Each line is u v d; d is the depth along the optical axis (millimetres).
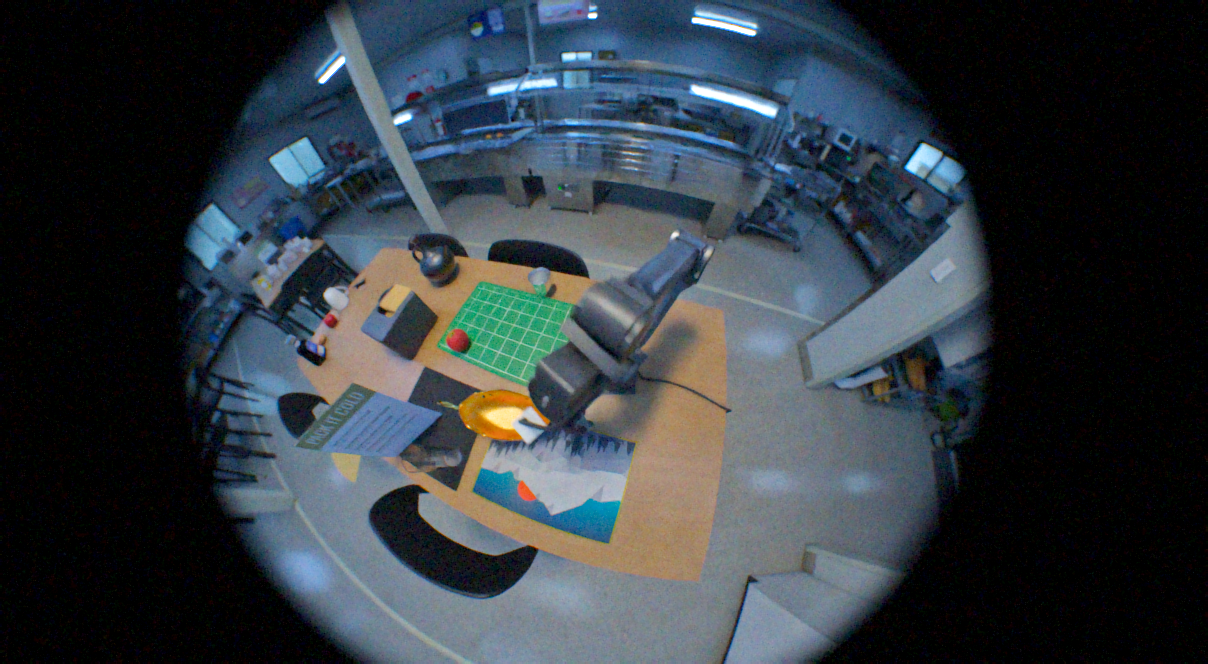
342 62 1156
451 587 251
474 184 2978
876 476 727
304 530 583
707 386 549
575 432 341
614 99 3876
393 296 556
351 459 949
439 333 655
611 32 2802
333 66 1060
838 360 939
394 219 2637
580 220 2207
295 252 1170
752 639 325
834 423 1015
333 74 1310
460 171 2039
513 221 2251
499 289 743
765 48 2002
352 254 2248
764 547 704
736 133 3721
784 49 1684
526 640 507
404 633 406
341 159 3193
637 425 506
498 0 1239
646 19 2115
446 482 422
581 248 1951
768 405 1156
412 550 305
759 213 1917
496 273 791
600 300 209
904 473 646
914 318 462
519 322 668
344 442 285
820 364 1091
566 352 218
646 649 469
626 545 356
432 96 1432
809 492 817
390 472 954
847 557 385
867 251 1879
